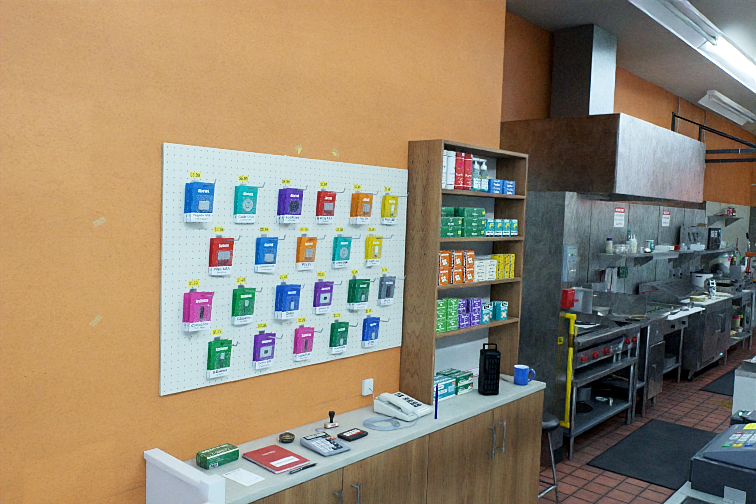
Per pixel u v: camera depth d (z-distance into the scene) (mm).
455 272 3160
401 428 2711
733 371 7792
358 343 2916
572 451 4792
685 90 7903
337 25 2701
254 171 2416
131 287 2097
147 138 2102
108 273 2036
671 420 5826
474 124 3515
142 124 2086
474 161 3525
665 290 7420
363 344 2938
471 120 3490
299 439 2541
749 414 2394
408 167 3102
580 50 5398
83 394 2002
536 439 3510
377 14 2878
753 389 3936
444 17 3247
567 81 5482
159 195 2149
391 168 3002
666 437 5337
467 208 3200
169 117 2156
